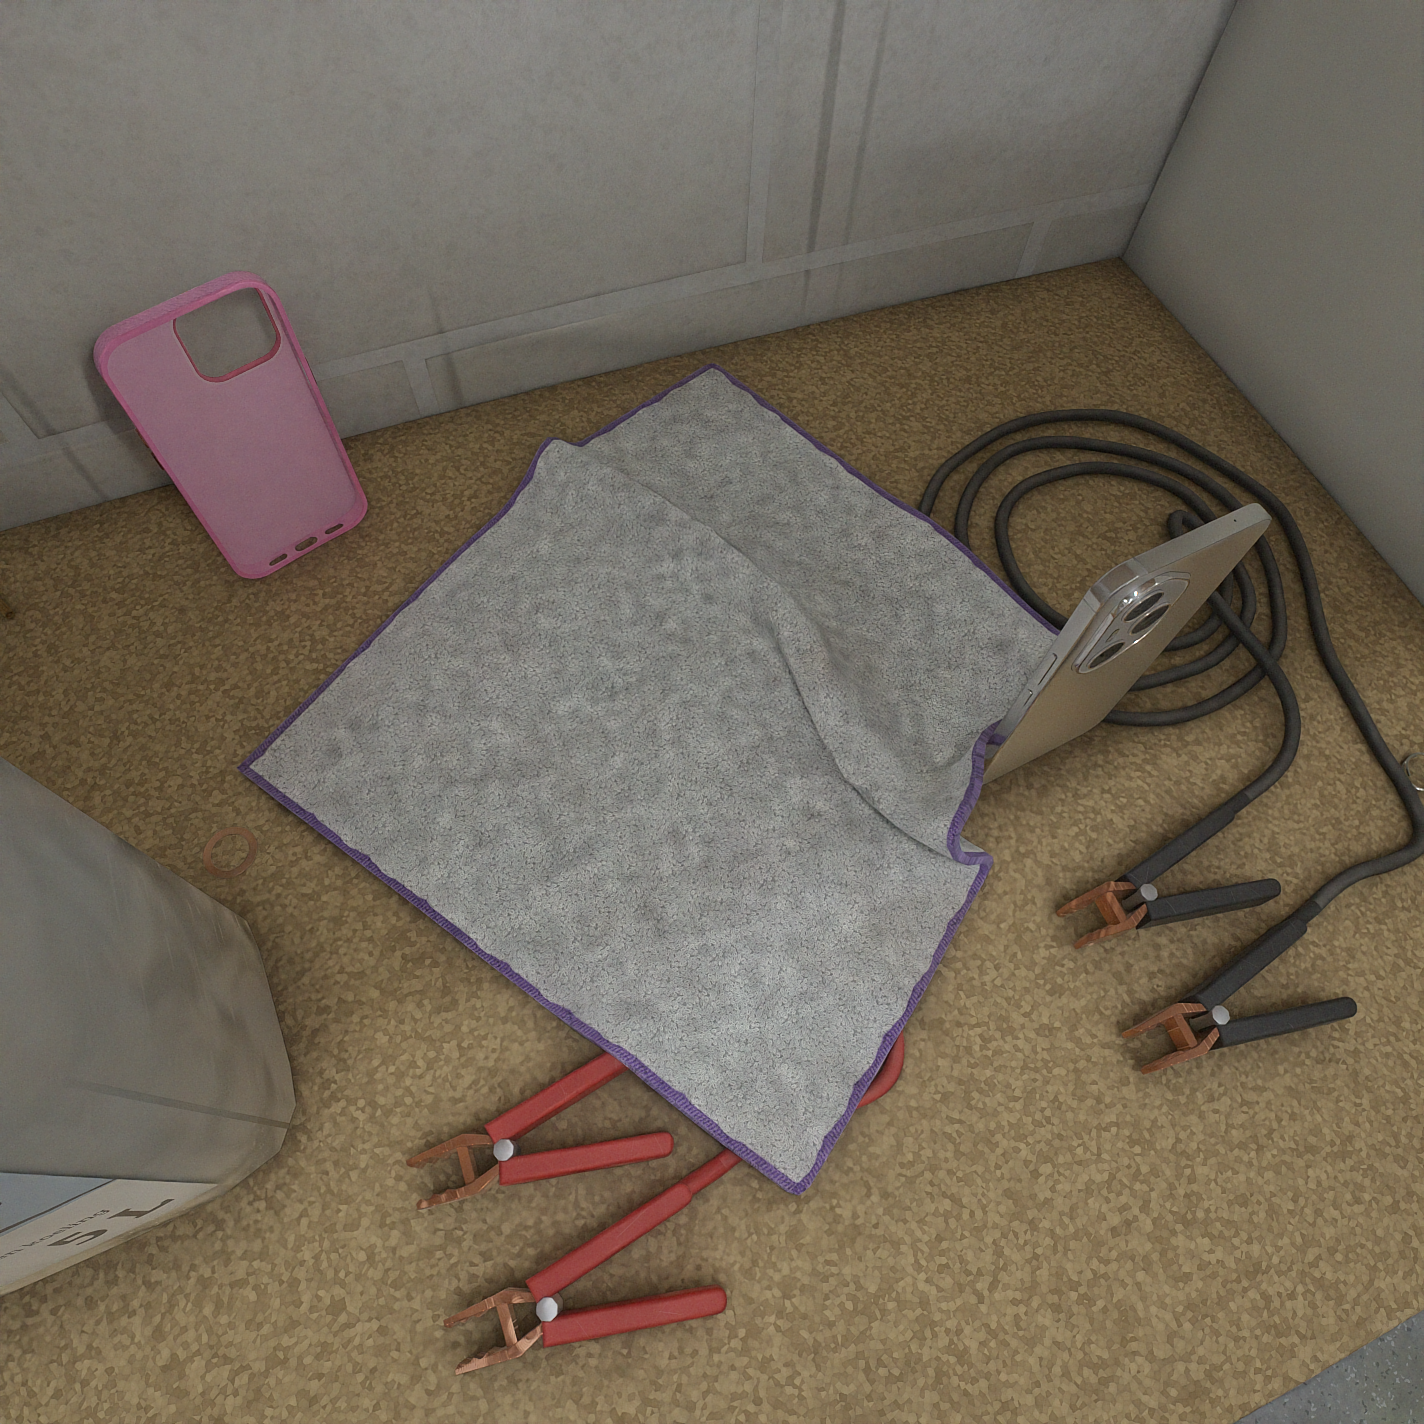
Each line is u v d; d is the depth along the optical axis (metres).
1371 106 0.425
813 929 0.380
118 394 0.352
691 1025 0.357
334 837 0.400
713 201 0.480
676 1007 0.360
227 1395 0.307
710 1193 0.344
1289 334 0.513
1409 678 0.461
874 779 0.396
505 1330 0.308
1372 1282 0.332
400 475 0.503
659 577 0.462
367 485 0.499
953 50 0.452
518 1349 0.304
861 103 0.460
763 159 0.470
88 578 0.466
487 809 0.401
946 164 0.510
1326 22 0.431
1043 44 0.465
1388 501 0.487
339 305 0.453
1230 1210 0.344
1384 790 0.430
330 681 0.437
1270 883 0.389
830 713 0.407
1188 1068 0.369
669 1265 0.332
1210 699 0.444
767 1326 0.323
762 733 0.421
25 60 0.319
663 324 0.537
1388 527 0.492
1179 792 0.427
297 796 0.409
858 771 0.397
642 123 0.430
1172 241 0.571
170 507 0.489
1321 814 0.423
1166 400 0.549
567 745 0.423
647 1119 0.355
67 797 0.410
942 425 0.532
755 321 0.560
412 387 0.513
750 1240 0.336
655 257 0.497
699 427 0.520
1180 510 0.498
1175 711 0.440
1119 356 0.566
